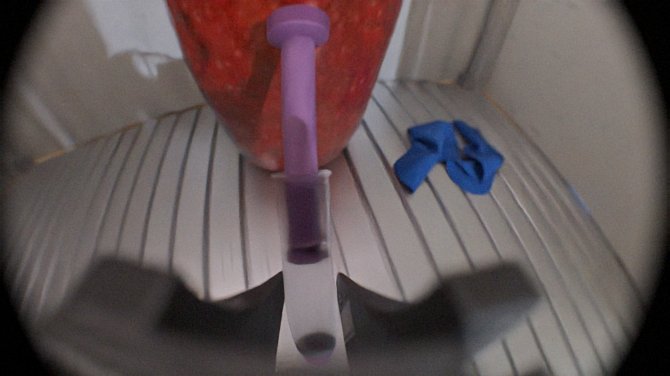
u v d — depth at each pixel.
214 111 0.229
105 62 0.278
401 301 0.069
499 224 0.280
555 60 0.303
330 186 0.313
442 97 0.488
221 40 0.137
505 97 0.475
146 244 0.240
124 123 0.395
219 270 0.233
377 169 0.335
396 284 0.244
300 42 0.097
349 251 0.257
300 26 0.091
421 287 0.230
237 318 0.050
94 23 0.215
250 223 0.273
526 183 0.332
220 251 0.247
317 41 0.105
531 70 0.371
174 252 0.239
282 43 0.101
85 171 0.312
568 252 0.244
